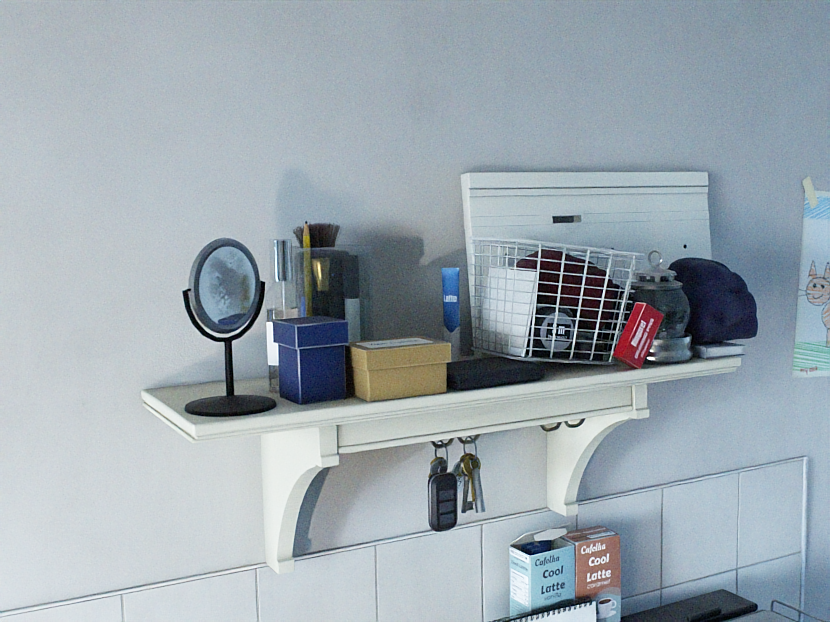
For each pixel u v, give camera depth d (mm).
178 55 1071
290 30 1128
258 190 1126
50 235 1025
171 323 1092
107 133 1043
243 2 1100
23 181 1008
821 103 1545
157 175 1071
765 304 1523
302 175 1150
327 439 996
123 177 1055
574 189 1308
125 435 1079
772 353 1540
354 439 1014
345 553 1209
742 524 1531
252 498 1155
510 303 1144
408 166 1214
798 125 1525
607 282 1171
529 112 1290
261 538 1164
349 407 971
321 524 1199
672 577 1471
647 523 1437
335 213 1173
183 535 1119
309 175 1154
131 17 1044
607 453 1400
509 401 1070
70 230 1034
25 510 1036
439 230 1242
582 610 1297
